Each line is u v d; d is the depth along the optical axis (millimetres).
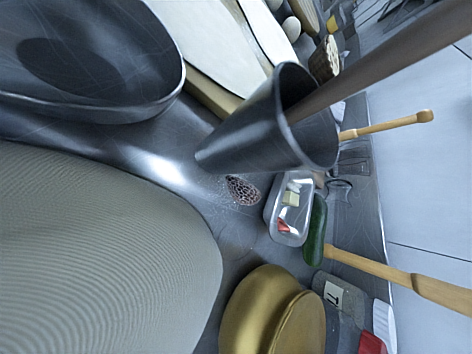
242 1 206
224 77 157
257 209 195
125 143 110
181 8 134
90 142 97
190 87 142
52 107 59
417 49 50
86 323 50
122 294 58
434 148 350
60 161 62
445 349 196
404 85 539
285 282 137
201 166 143
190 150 145
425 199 304
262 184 211
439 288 182
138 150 115
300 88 80
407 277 208
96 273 55
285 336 97
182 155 138
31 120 83
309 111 80
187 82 137
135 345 59
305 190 238
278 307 113
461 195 273
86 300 51
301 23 372
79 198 59
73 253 52
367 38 1060
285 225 191
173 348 71
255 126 57
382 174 393
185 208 94
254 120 57
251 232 182
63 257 50
